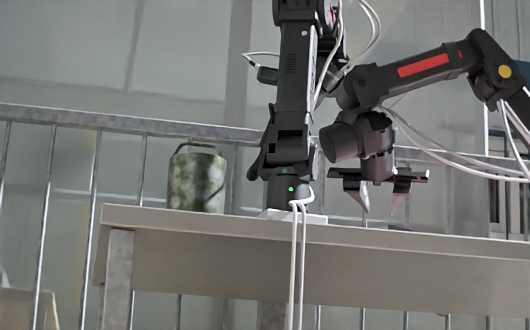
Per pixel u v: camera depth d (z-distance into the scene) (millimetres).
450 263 1418
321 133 1561
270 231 1317
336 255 1395
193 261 1489
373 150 1546
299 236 1323
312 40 1498
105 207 1280
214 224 1304
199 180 1598
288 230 1322
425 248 1355
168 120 1939
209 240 1337
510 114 1590
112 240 1285
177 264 1520
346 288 1660
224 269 1541
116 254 1280
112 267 1274
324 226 1334
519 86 1608
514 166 2067
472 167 2049
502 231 4660
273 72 1783
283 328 1857
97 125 1906
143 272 1606
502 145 4770
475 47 1622
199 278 1632
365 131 1537
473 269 1455
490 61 1600
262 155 1430
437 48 1611
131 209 1286
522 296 1679
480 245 1373
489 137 4767
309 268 1499
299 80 1468
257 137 1966
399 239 1351
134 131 1925
